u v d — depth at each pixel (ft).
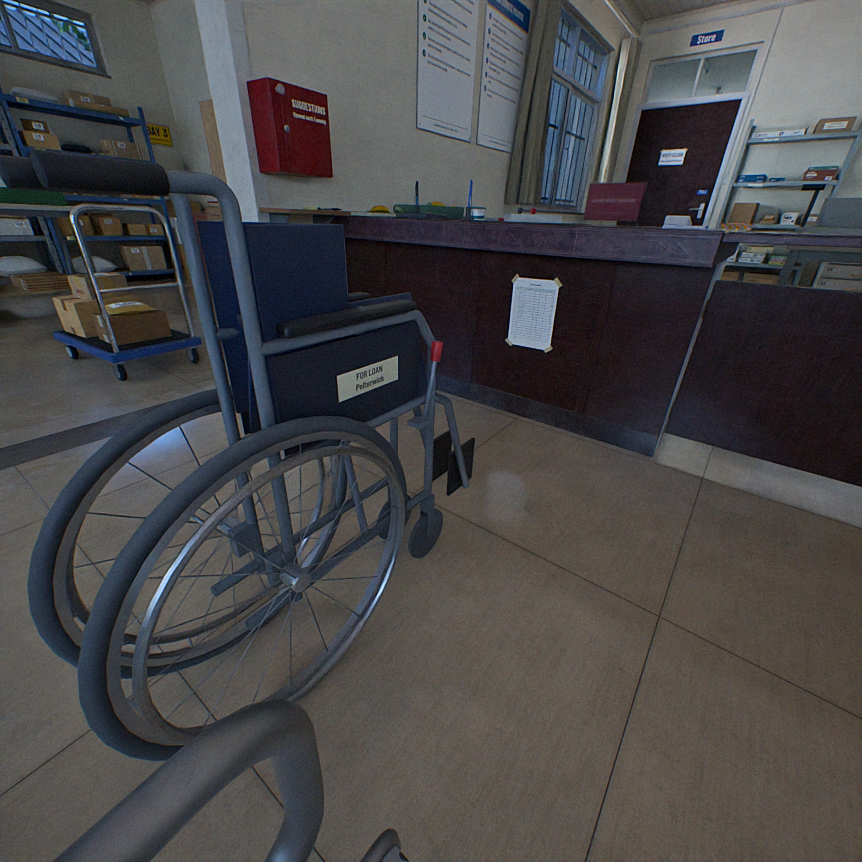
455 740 2.571
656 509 4.694
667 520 4.528
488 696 2.809
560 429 6.399
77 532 2.112
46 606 1.995
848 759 2.578
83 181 1.267
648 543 4.194
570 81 13.072
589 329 5.647
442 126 8.953
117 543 3.961
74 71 14.851
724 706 2.816
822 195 14.389
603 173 15.954
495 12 9.209
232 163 6.317
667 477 5.292
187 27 15.037
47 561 1.940
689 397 5.483
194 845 2.131
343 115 7.072
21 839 2.145
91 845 0.572
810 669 3.077
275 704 0.796
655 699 2.835
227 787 2.337
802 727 2.724
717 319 5.010
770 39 13.883
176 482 4.852
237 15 5.462
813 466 4.960
